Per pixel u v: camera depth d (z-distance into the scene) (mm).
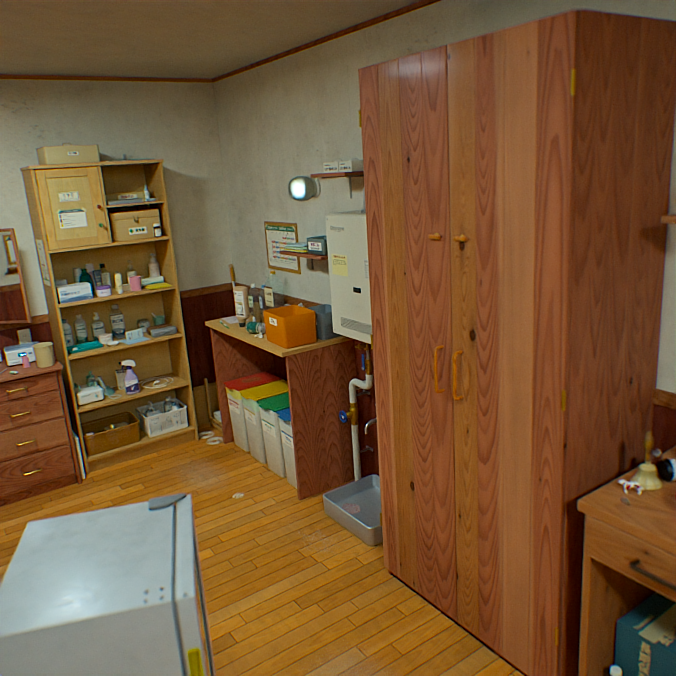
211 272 4529
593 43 1585
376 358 2506
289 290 3986
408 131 2096
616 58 1648
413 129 2074
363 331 2943
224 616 2592
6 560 3085
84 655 1378
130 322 4233
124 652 1399
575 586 1999
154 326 4178
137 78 3999
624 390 1960
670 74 1801
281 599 2671
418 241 2163
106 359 4185
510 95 1733
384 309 2398
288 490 3576
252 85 3859
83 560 1567
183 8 2447
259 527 3223
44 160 3547
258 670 2299
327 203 3440
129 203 3811
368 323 2900
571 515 1913
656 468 1864
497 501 2095
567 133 1612
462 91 1870
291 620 2543
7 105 3632
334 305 3109
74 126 3851
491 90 1782
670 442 2058
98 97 3899
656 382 2064
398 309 2328
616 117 1692
